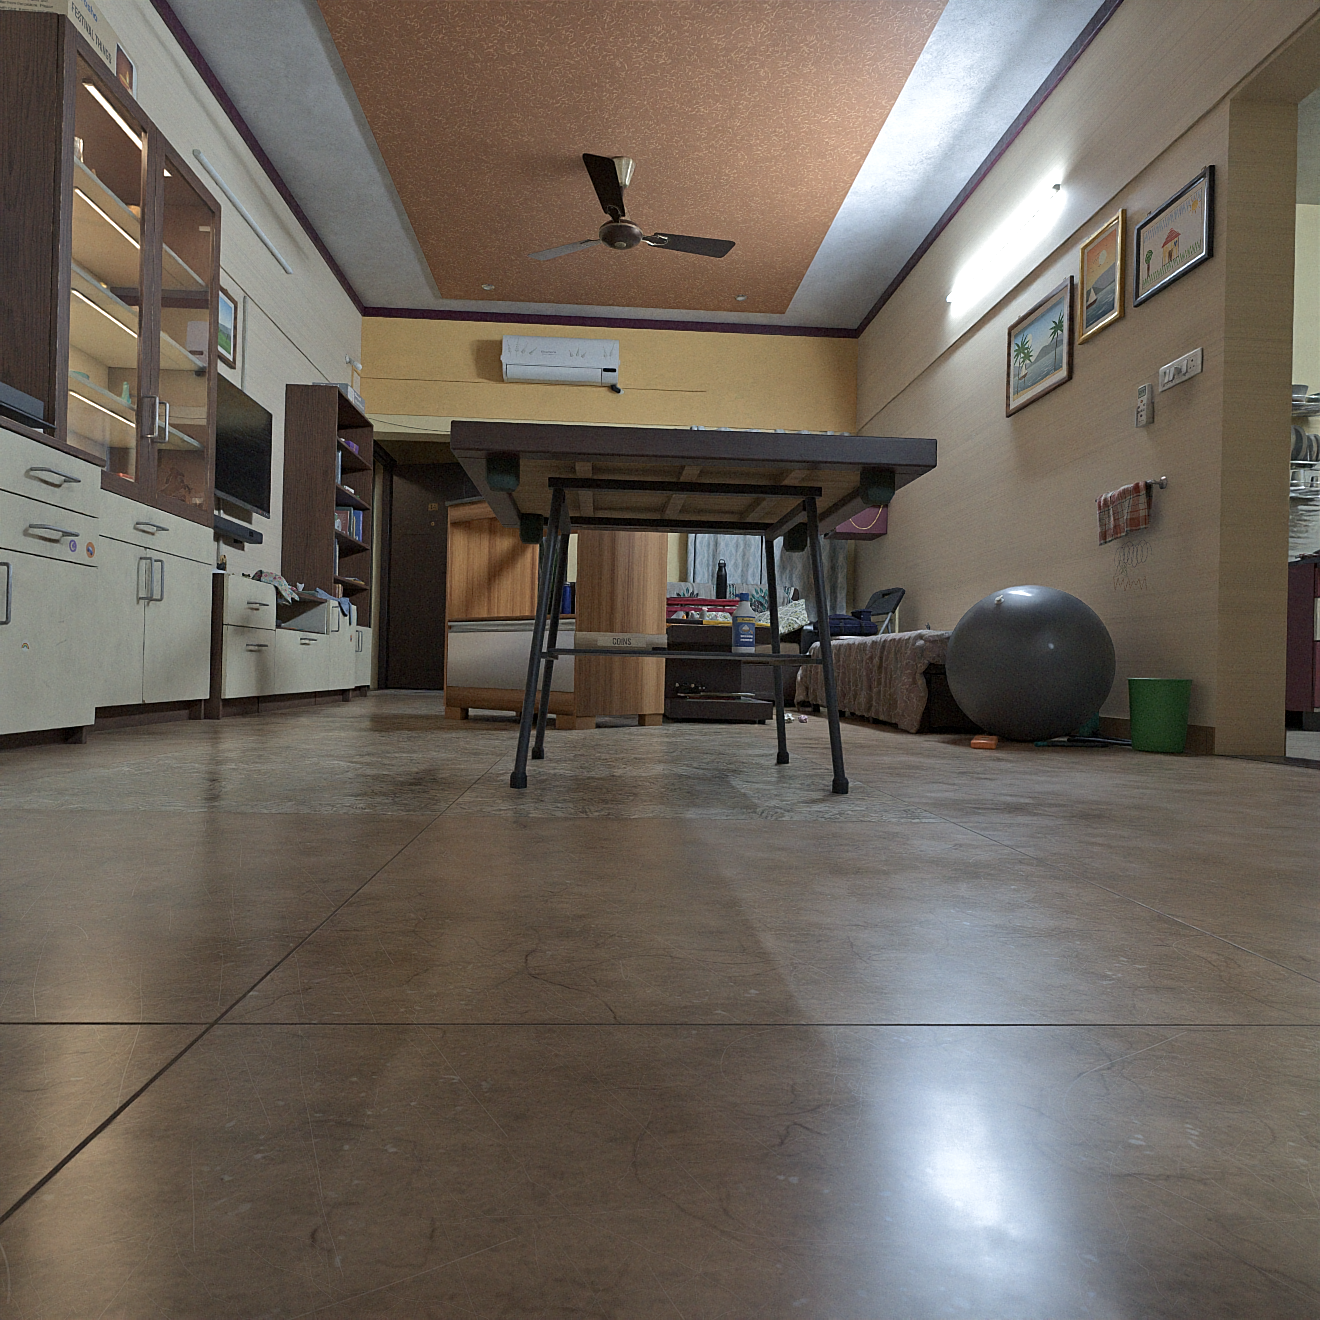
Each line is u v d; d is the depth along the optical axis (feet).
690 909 2.820
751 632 6.112
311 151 15.449
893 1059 1.754
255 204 15.353
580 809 4.761
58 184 7.839
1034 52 12.583
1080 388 12.187
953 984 2.190
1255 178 9.396
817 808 4.995
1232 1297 1.097
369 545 19.857
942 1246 1.182
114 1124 1.441
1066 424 12.533
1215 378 9.494
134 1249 1.138
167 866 3.234
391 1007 1.958
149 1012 1.899
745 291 20.623
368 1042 1.775
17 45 7.817
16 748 6.988
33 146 7.823
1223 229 9.425
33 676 6.839
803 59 12.782
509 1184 1.300
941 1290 1.097
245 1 11.967
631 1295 1.076
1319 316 16.401
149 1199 1.243
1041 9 11.772
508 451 5.059
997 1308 1.068
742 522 7.218
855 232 17.828
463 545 12.648
